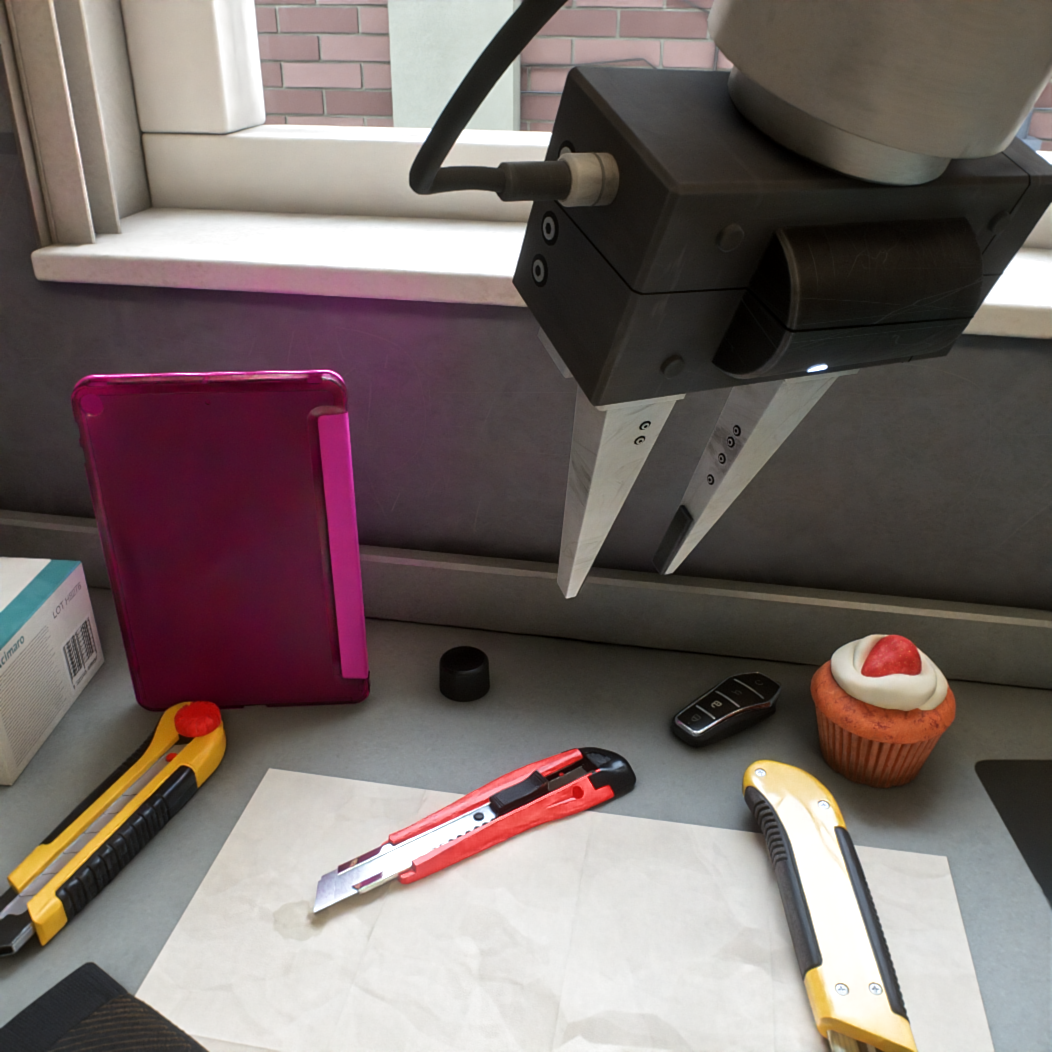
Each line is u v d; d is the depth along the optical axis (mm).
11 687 527
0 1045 384
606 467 295
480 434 624
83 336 641
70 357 650
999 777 544
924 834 507
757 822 514
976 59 189
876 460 587
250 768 546
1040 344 540
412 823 510
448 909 462
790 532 618
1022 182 244
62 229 624
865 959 417
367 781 538
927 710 514
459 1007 416
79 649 598
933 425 571
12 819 509
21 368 660
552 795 515
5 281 632
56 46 572
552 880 478
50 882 450
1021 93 200
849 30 190
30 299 635
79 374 655
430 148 185
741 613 624
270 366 628
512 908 463
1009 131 209
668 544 364
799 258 216
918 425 573
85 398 503
